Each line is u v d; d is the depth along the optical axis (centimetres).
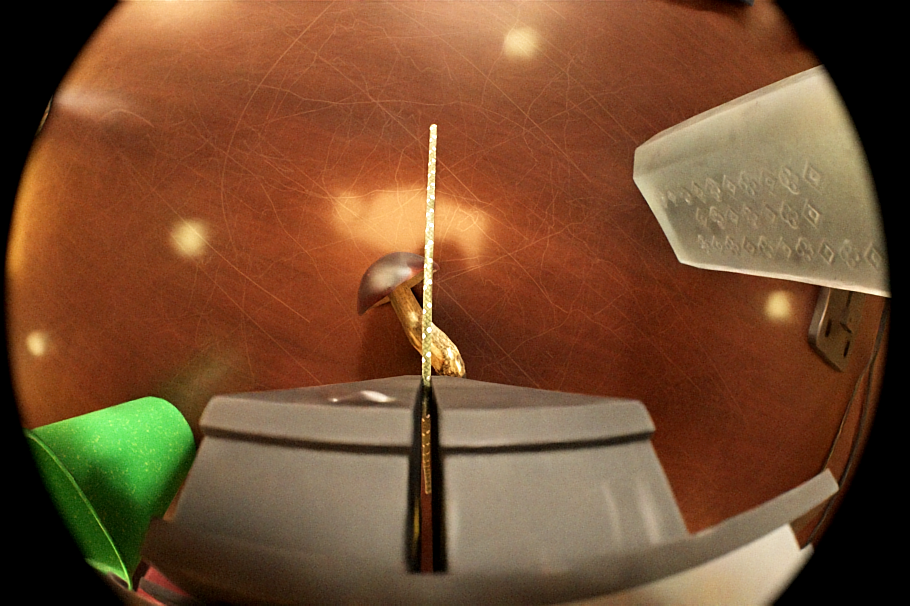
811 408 19.7
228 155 16.6
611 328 18.2
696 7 15.8
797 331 18.7
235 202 16.9
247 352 17.9
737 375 18.9
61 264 16.8
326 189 17.0
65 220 16.4
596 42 16.3
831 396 19.7
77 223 16.5
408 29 16.0
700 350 18.5
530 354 18.2
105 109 15.6
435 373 18.2
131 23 14.7
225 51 15.7
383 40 16.1
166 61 15.5
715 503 20.2
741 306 18.3
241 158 16.6
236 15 15.4
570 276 17.8
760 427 19.5
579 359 18.4
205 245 17.1
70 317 17.3
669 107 16.8
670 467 19.5
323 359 18.0
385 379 10.3
